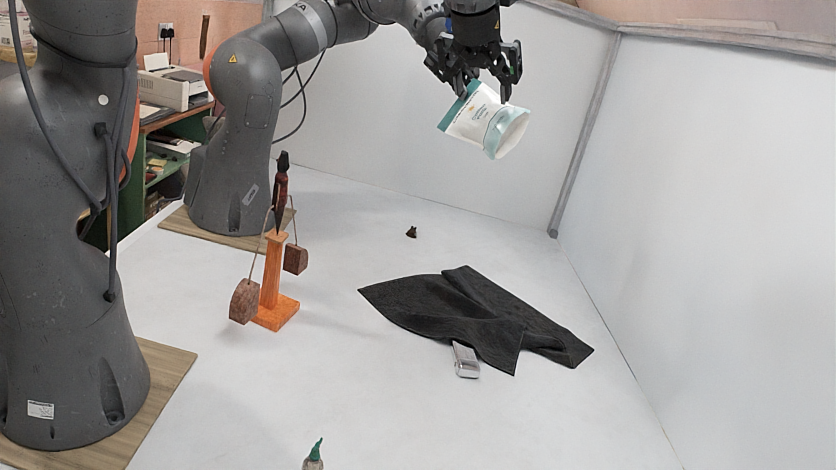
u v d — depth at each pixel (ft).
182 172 7.125
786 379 2.267
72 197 1.662
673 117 3.912
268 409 2.532
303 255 3.415
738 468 2.450
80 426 1.956
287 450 2.337
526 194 6.129
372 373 3.001
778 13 5.285
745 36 2.990
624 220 4.452
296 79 5.692
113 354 2.072
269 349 2.948
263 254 3.911
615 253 4.500
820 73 2.362
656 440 3.101
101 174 1.766
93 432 2.001
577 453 2.827
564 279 5.075
